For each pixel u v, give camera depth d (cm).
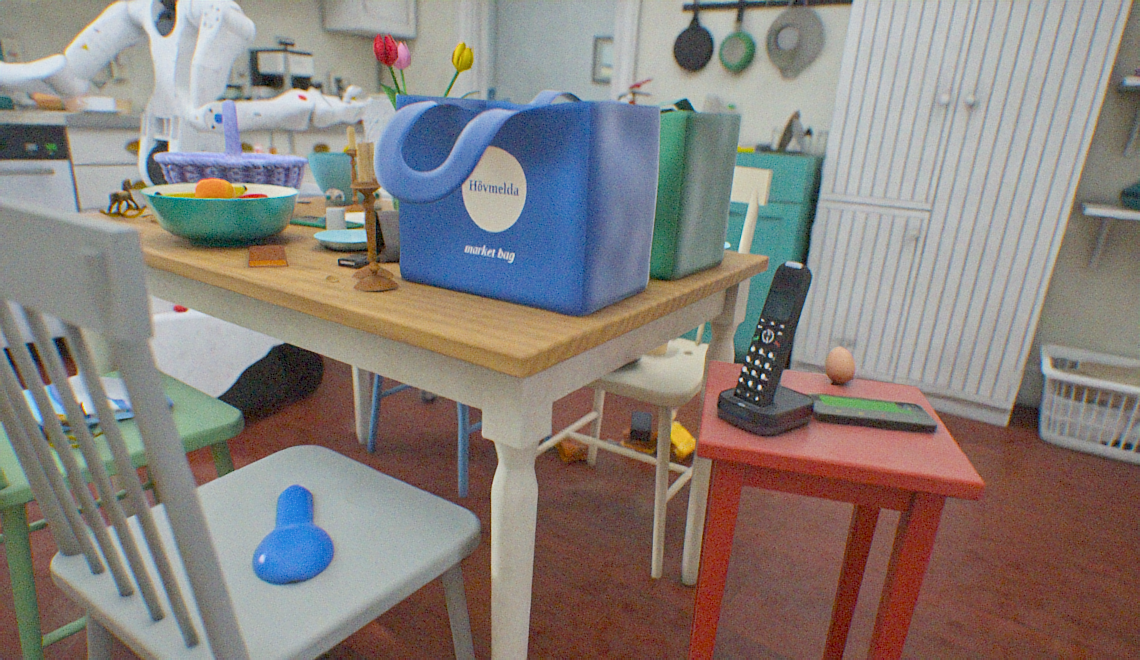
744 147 299.7
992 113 227.2
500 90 819.7
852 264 263.5
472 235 91.3
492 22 795.2
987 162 231.3
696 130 100.3
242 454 199.8
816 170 264.9
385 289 91.1
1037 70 217.9
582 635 136.6
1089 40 209.2
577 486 192.4
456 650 99.3
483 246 90.5
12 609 135.2
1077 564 168.9
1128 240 241.8
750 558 164.2
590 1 727.4
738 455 82.0
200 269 100.5
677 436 212.1
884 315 261.5
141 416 51.9
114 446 57.8
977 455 225.1
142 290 47.7
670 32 315.1
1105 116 237.1
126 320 47.2
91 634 86.7
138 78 311.6
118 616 73.1
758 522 179.5
